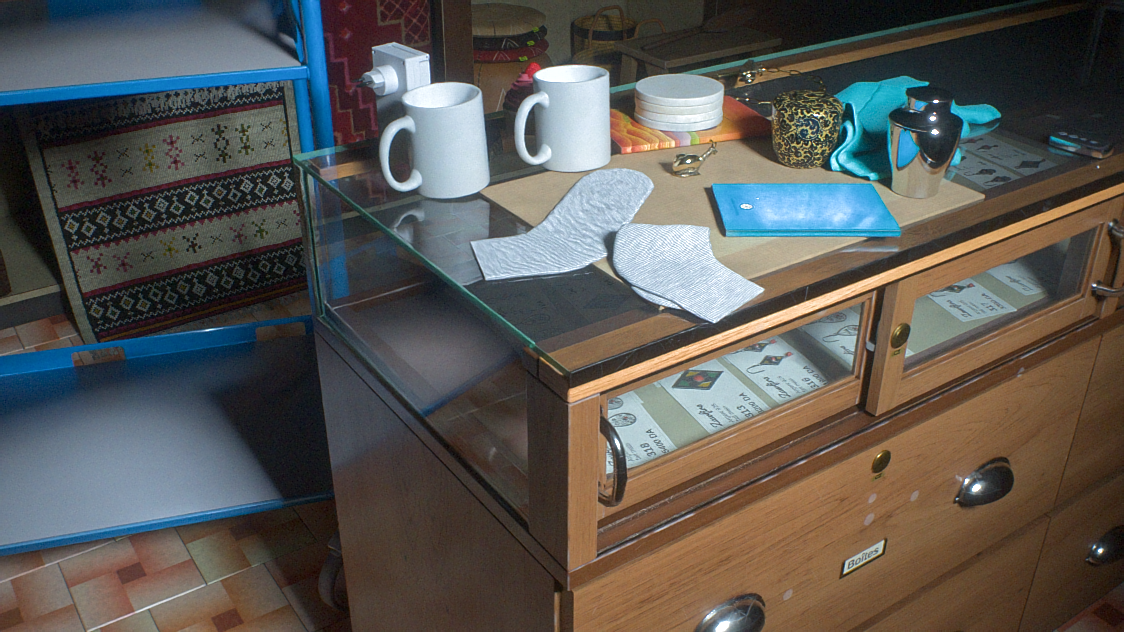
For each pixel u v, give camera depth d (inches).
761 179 44.72
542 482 35.67
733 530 40.42
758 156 46.99
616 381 33.45
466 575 43.82
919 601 51.96
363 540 54.48
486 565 41.73
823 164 46.19
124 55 57.09
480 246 39.17
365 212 42.17
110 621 69.47
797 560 43.93
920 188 42.75
